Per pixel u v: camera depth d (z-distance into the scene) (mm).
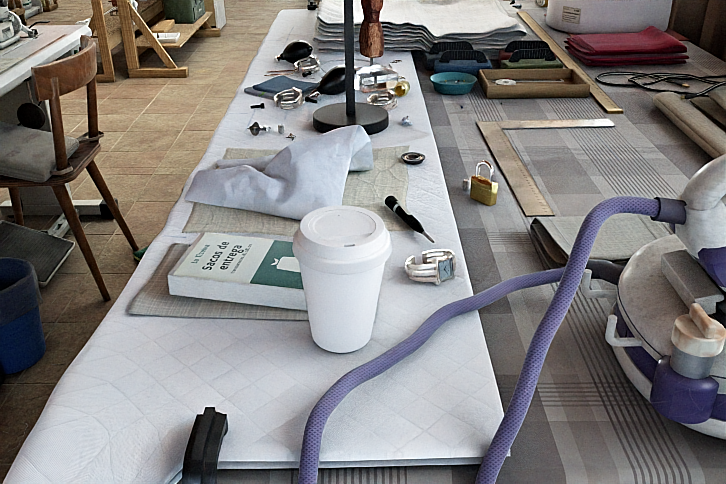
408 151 1160
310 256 626
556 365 705
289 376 663
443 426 600
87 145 2455
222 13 6302
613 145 1235
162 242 894
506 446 562
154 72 4848
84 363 682
